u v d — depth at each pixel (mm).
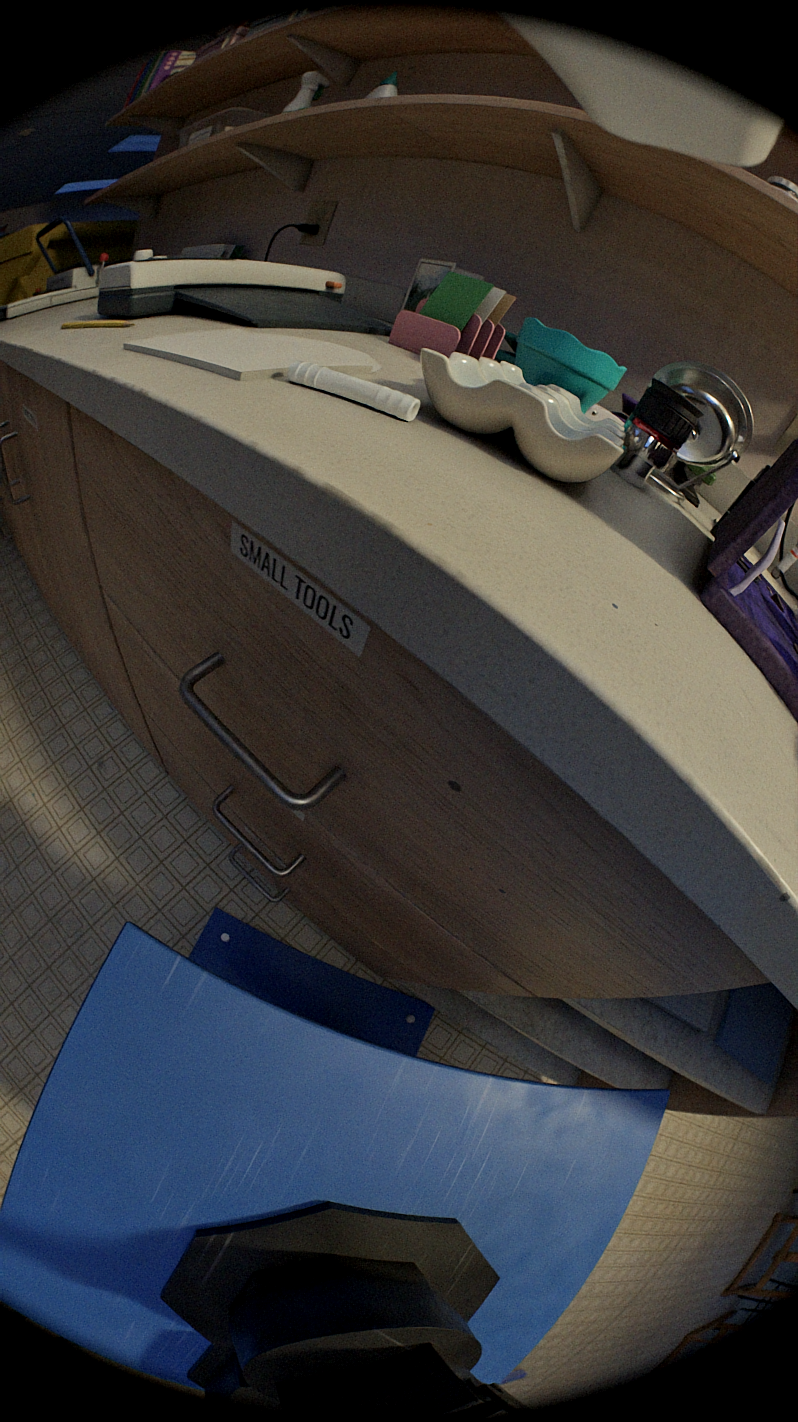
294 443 120
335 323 312
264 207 425
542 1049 680
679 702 105
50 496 345
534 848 168
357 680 176
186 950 711
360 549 116
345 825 286
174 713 431
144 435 146
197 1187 102
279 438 120
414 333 310
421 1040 730
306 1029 180
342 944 688
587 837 144
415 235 401
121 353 163
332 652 175
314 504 115
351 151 247
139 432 147
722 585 156
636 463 239
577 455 147
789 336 206
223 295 275
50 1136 85
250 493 129
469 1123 164
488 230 344
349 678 179
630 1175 140
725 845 91
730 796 92
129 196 341
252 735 298
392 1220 110
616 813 113
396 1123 158
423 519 112
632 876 139
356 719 195
